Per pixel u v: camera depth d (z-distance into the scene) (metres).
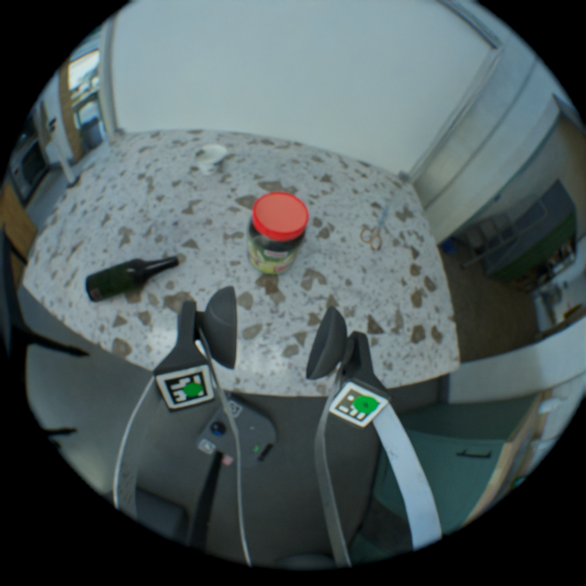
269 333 0.333
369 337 0.375
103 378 0.553
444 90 0.367
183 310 0.068
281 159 0.580
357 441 0.790
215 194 0.447
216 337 0.067
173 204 0.402
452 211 1.351
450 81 0.324
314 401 0.883
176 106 0.470
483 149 0.942
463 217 1.340
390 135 0.592
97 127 1.098
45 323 0.414
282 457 0.672
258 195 0.479
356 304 0.404
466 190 1.186
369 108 0.511
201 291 0.334
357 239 0.493
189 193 0.429
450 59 0.246
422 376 0.355
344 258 0.453
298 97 0.500
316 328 0.359
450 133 0.483
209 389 0.054
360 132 0.602
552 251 1.101
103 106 0.300
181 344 0.052
